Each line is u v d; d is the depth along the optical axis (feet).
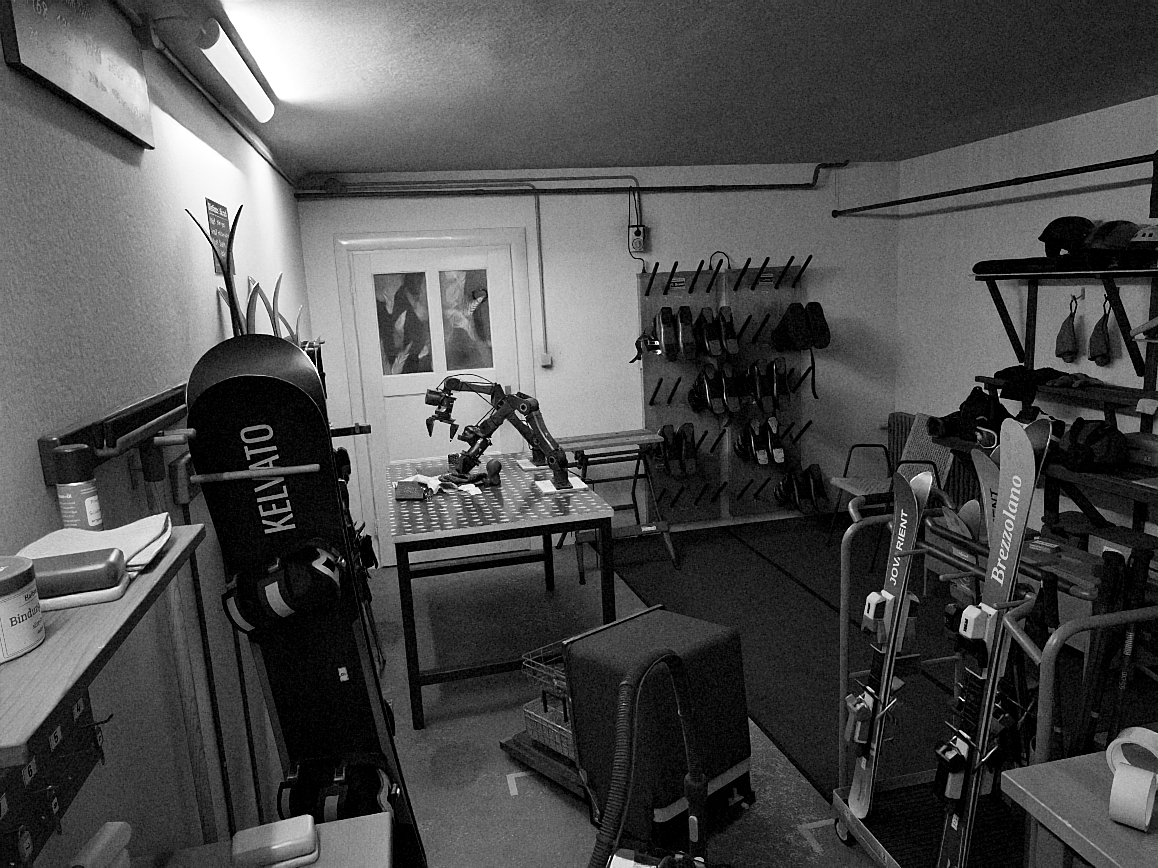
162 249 5.995
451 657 12.391
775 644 12.239
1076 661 11.257
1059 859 4.668
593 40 7.625
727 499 18.098
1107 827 4.365
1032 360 14.387
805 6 6.958
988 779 6.254
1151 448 11.401
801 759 9.327
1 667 2.352
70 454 3.432
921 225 17.116
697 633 8.148
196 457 5.826
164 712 5.092
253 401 5.773
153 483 4.370
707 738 7.875
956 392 16.508
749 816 8.415
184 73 6.982
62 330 4.089
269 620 6.049
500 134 12.117
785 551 16.278
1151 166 11.855
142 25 5.742
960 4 7.119
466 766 9.544
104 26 4.954
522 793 8.989
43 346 3.855
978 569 6.330
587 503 10.886
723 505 18.101
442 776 9.378
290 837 3.958
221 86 8.259
